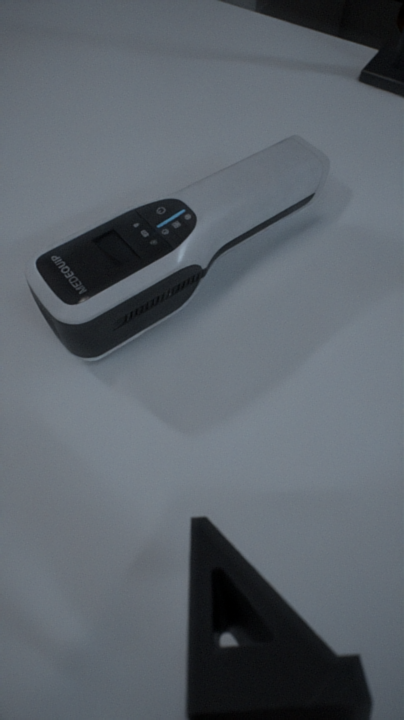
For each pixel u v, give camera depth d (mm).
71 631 237
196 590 103
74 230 377
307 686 84
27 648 233
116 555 254
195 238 295
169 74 490
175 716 219
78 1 570
